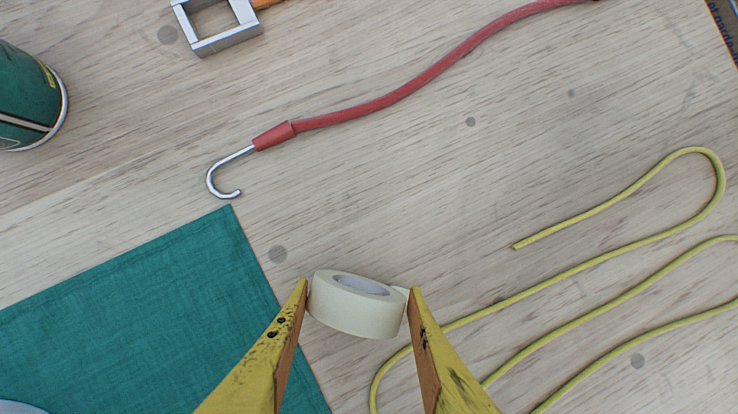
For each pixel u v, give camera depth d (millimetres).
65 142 197
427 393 127
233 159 200
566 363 221
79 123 198
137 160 200
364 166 214
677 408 227
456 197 219
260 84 210
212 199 203
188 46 206
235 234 203
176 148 203
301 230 208
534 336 219
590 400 221
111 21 202
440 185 218
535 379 218
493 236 220
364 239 211
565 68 231
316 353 205
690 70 240
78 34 200
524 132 225
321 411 203
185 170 203
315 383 203
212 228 202
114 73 201
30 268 192
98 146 198
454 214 218
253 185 206
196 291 199
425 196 217
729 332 234
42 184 194
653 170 230
